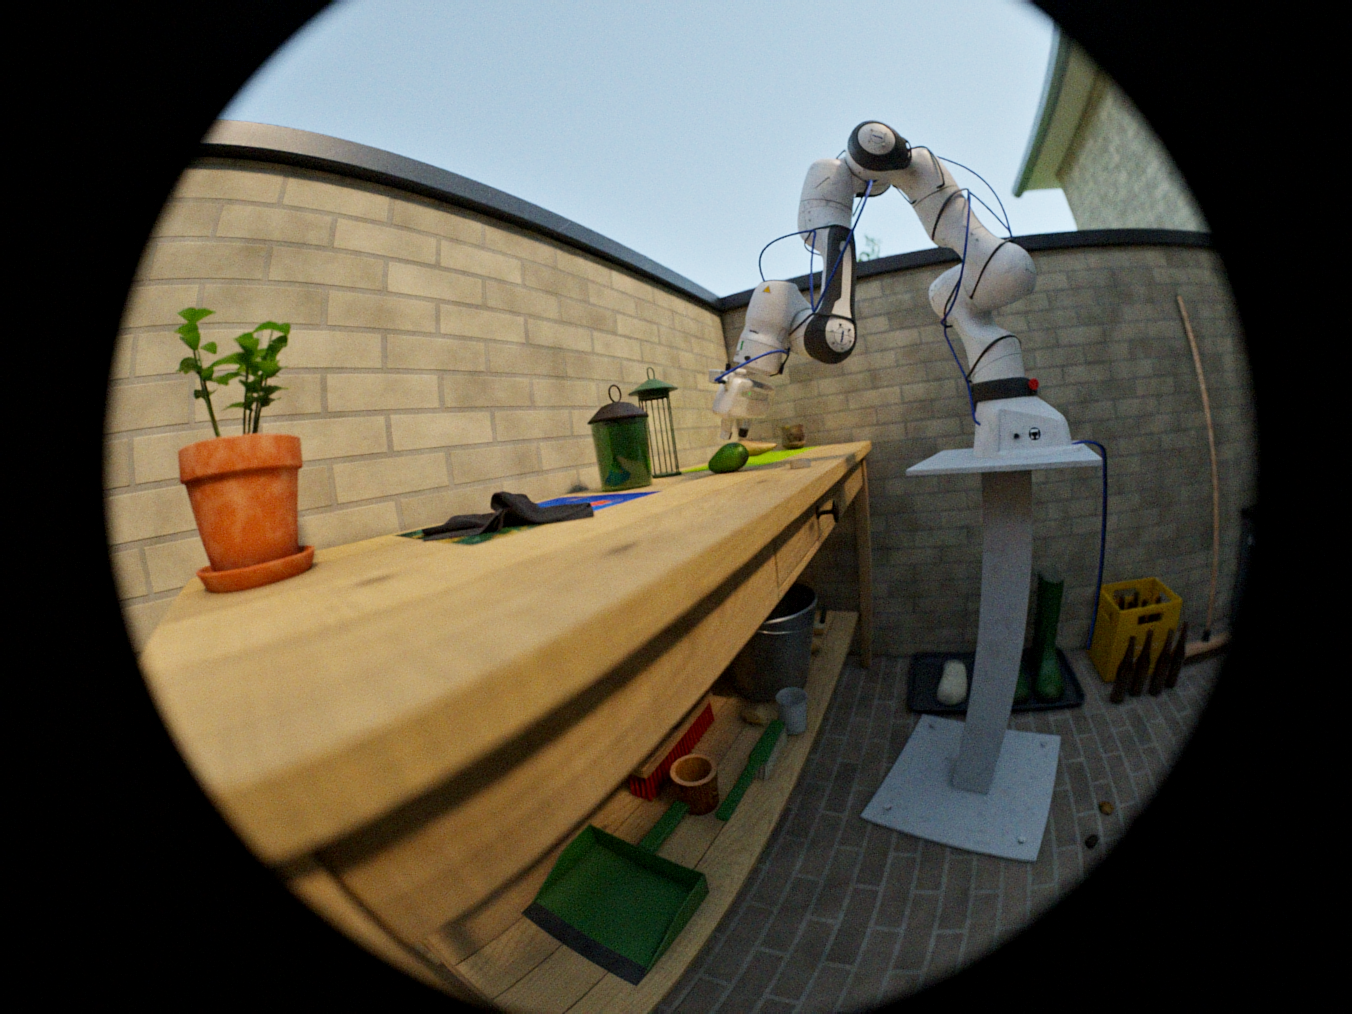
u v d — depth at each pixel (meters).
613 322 1.016
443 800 0.121
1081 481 0.981
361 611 0.181
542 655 0.142
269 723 0.070
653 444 1.126
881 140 0.530
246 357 0.228
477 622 0.166
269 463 0.244
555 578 0.229
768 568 0.457
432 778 0.093
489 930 0.319
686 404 1.301
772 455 1.232
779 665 0.921
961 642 1.241
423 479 0.571
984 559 0.653
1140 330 0.787
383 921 0.070
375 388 0.507
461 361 0.642
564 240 0.861
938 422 1.240
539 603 0.188
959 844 0.511
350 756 0.074
